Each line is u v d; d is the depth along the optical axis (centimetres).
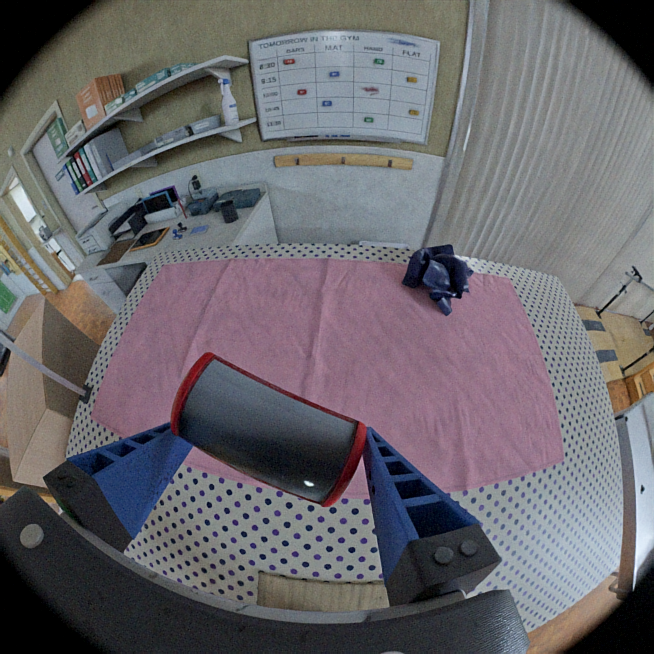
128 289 128.7
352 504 34.7
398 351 53.1
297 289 65.1
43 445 30.5
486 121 70.3
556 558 16.2
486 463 36.5
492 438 39.4
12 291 182.1
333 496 6.8
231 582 23.1
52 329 63.9
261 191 123.0
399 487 5.5
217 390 7.5
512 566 19.9
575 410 38.8
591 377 43.3
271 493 35.9
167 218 114.9
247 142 98.4
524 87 42.8
